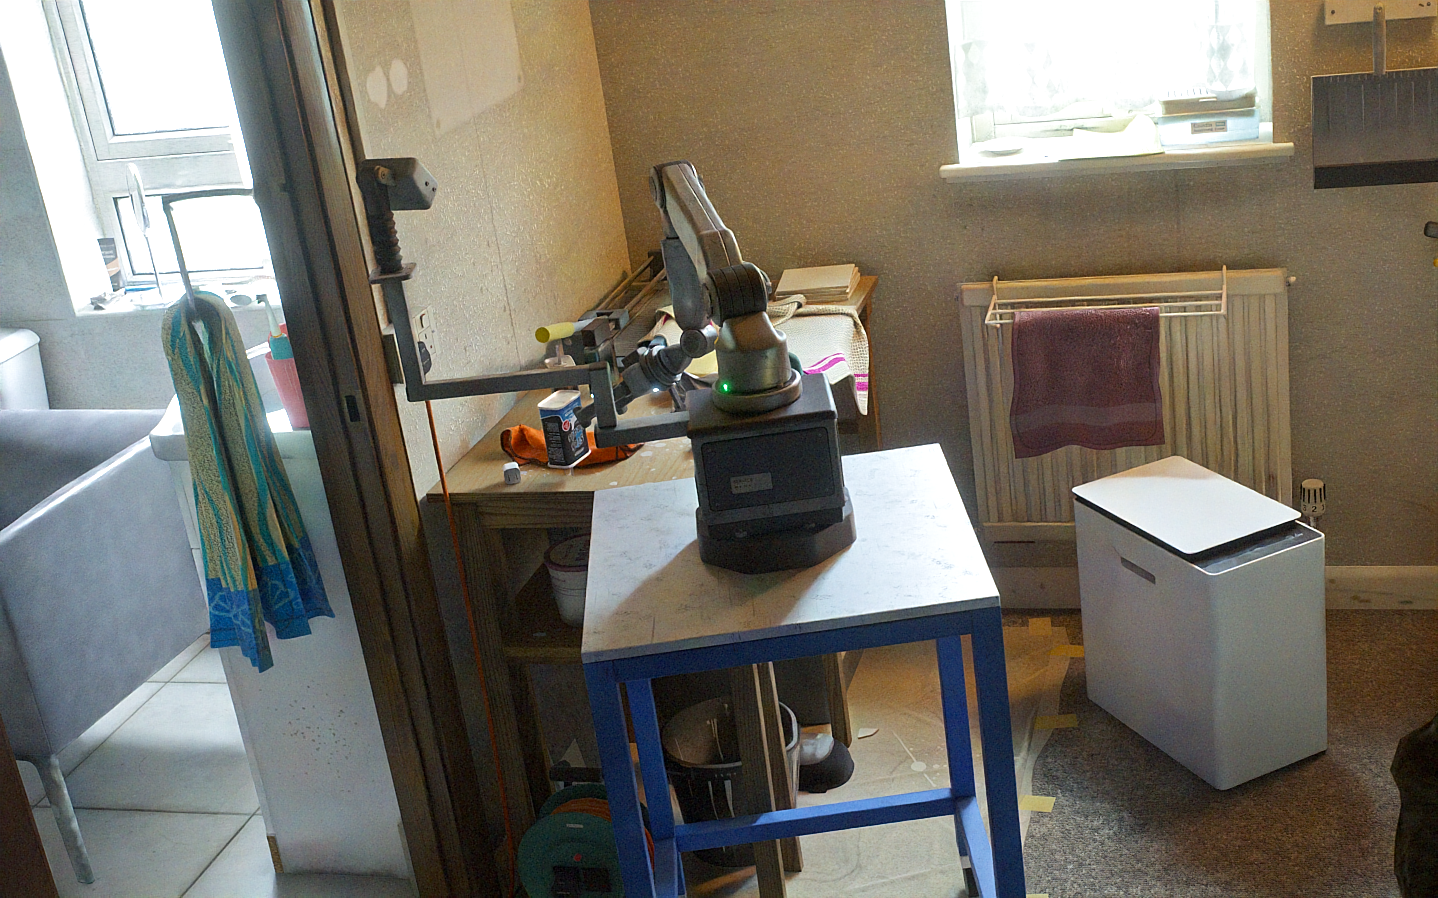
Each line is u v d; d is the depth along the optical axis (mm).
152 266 4414
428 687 3041
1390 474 3783
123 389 4497
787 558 2493
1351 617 3869
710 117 3850
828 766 3501
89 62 4408
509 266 3399
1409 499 3793
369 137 2888
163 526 3688
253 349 3536
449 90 3170
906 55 3696
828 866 3270
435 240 3105
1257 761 3330
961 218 3799
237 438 2807
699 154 3888
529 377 2466
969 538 2520
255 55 2648
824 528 2503
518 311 3434
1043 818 3326
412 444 3006
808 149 3824
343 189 2770
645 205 3964
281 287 2802
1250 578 3194
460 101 3212
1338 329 3693
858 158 3805
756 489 2475
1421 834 769
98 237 4538
